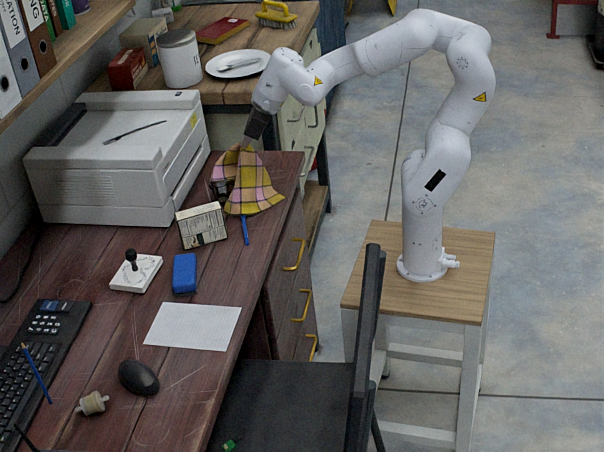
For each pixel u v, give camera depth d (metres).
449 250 1.792
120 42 2.141
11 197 1.782
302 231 2.012
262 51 2.135
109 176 1.681
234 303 1.505
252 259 1.619
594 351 2.238
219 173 1.780
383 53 1.449
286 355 1.867
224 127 2.112
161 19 2.199
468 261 1.750
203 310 1.495
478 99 1.421
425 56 4.209
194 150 1.892
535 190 2.997
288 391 1.624
